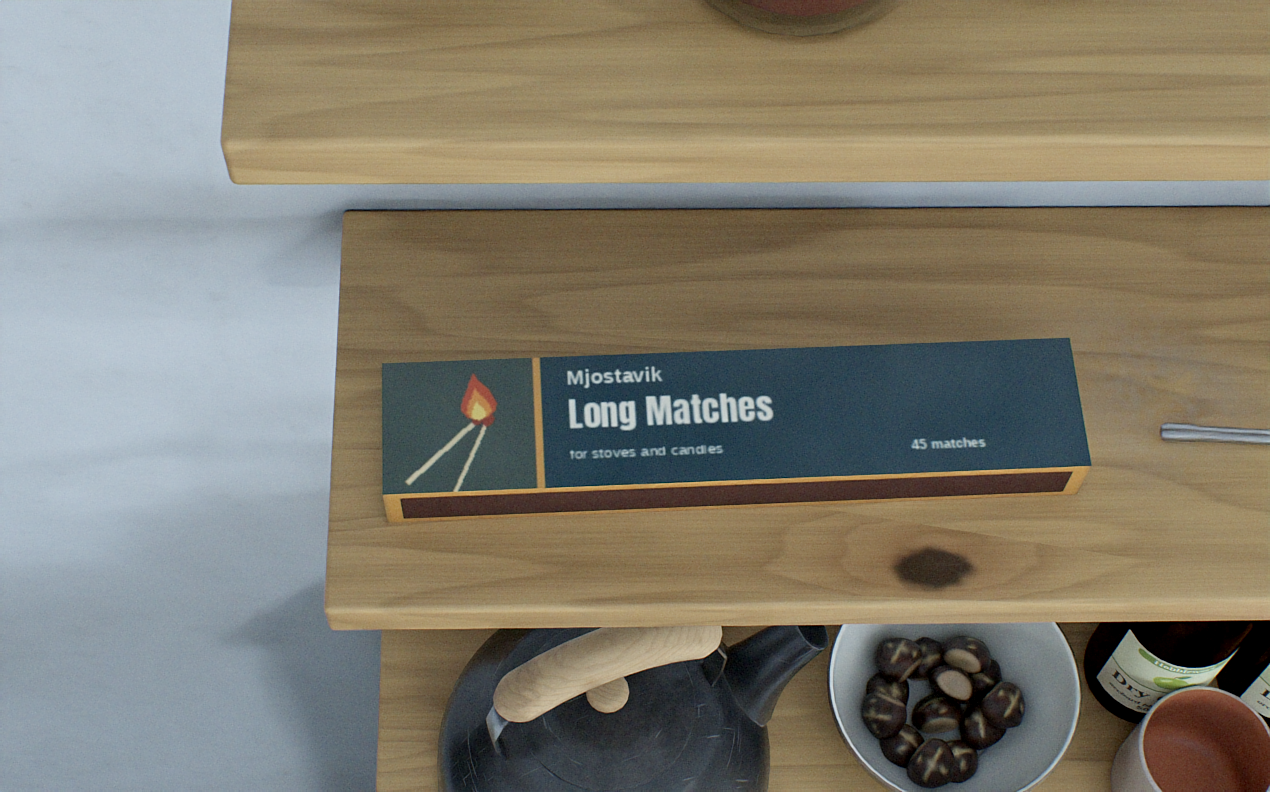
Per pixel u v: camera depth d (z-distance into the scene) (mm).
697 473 879
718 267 959
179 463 1215
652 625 900
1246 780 1245
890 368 904
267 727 1664
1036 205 979
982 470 883
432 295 949
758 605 885
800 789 1258
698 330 944
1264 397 936
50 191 951
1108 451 921
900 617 898
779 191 964
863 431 890
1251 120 629
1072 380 903
